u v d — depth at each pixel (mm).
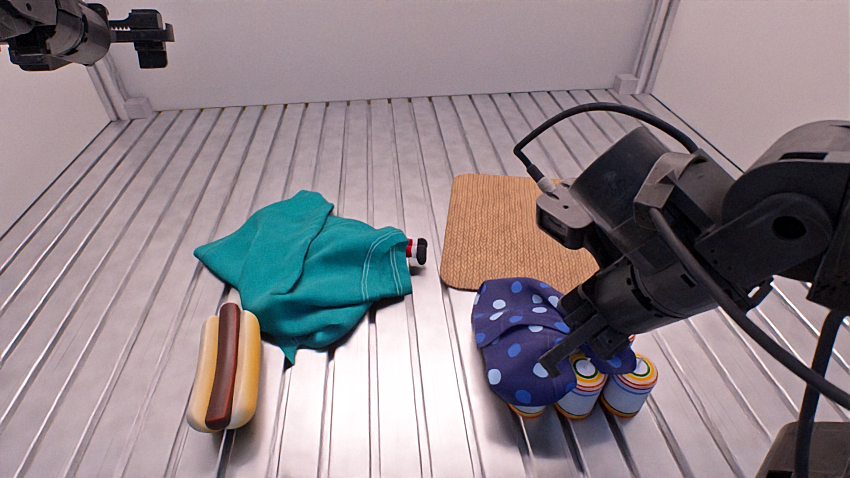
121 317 554
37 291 589
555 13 960
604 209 277
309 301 522
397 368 495
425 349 514
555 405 456
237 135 918
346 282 566
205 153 864
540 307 476
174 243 662
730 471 406
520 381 416
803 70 662
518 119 957
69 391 489
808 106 659
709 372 485
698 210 242
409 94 1046
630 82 1035
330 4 910
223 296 587
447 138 896
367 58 985
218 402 416
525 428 441
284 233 655
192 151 870
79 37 402
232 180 791
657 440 429
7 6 301
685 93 933
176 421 450
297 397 470
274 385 481
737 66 789
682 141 287
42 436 444
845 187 182
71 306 569
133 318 553
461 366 508
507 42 990
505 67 1026
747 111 774
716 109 848
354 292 549
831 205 188
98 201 746
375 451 438
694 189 247
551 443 429
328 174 800
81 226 695
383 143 884
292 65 980
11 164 705
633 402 429
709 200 246
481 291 542
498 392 424
